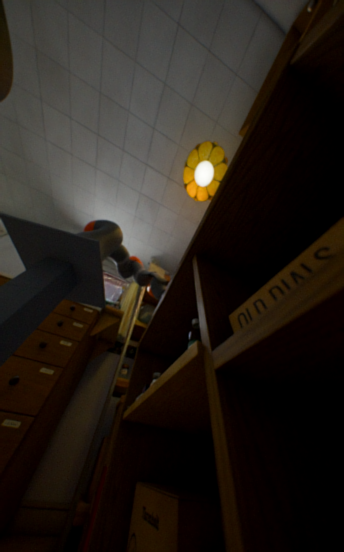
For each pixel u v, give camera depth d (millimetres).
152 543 314
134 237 2128
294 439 158
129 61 1199
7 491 548
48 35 1159
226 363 162
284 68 224
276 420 165
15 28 1153
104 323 1057
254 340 135
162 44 1137
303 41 202
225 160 1253
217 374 172
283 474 130
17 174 1769
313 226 354
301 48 201
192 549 268
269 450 139
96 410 1115
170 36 1113
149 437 576
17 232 450
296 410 187
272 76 1096
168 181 1676
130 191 1772
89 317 967
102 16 1088
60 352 767
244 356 149
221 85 1231
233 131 1389
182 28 1089
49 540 681
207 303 268
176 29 1093
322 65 197
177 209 1848
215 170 1397
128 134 1466
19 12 1108
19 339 357
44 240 458
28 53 1219
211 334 216
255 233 376
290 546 102
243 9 1024
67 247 466
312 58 196
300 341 125
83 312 973
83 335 874
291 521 111
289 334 121
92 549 380
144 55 1175
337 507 131
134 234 2100
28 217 2087
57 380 694
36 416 598
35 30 1150
